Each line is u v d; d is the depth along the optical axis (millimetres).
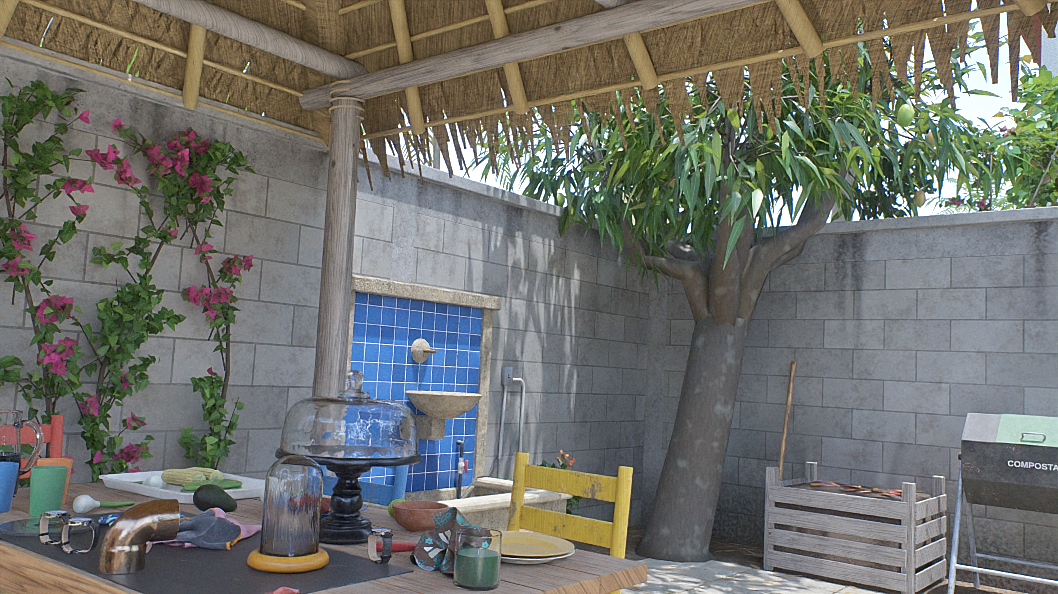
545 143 5336
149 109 3686
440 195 5046
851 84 2851
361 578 1487
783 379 6125
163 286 3721
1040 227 5233
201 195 3714
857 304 5857
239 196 4014
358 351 4486
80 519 1602
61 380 3218
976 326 5394
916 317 5616
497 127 3783
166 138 3743
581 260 6151
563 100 3494
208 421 3876
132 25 3465
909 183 5985
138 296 3487
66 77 3427
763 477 6146
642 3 2928
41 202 3255
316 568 1519
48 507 1921
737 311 5610
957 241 5510
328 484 2753
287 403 4202
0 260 3235
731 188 4578
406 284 4689
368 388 4536
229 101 3957
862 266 5861
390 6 3546
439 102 3876
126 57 3556
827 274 6004
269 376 4125
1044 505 4595
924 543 5246
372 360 4559
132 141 3627
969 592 5027
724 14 2968
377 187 4669
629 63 3288
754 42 2986
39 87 3175
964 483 4773
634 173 5022
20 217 3234
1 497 1947
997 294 5340
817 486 5527
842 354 5886
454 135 3935
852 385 5825
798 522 5211
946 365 5477
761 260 5612
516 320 5574
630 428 6628
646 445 6761
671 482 5532
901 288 5691
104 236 3531
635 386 6693
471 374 5159
